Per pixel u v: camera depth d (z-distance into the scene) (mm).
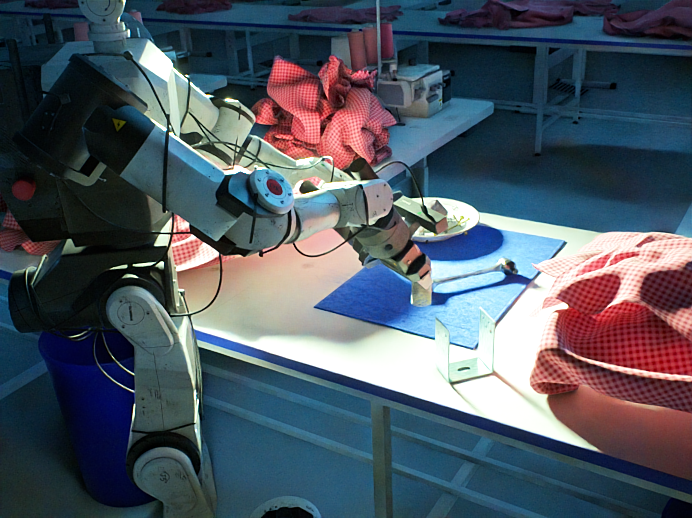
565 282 1482
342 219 1273
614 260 1527
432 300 1785
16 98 1153
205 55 8838
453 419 1430
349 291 1843
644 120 5001
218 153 1573
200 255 1866
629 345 1374
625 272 1443
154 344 1371
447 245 2055
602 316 1499
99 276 1354
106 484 2265
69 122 1013
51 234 1264
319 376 1573
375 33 3249
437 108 3275
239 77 6785
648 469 1254
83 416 2149
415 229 1459
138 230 1202
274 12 6354
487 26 5191
